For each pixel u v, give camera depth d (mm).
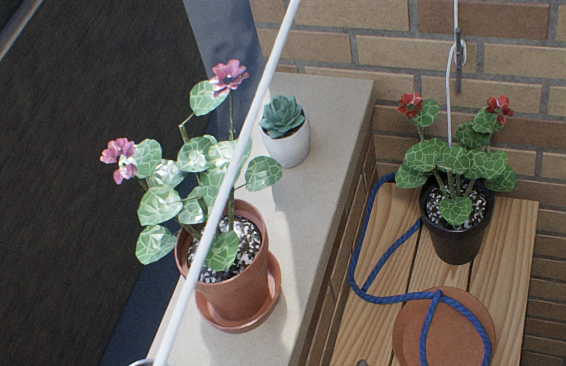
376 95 1277
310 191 1135
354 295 1259
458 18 1111
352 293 1262
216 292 926
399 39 1175
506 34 1106
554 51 1104
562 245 1420
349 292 1264
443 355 1160
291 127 1116
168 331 326
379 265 1272
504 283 1222
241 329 992
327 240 1084
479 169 1051
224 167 799
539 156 1272
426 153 1081
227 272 938
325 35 1215
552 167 1277
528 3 1060
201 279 943
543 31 1083
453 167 1102
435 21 1128
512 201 1314
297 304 1022
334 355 1200
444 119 1271
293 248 1078
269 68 402
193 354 1005
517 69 1149
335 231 1121
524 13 1071
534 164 1287
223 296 948
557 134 1221
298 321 1006
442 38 1150
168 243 869
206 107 875
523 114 1214
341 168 1151
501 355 1150
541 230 1411
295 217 1111
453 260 1245
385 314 1227
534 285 1541
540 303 1581
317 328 1144
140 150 857
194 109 885
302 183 1147
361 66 1243
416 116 1128
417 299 1207
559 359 1719
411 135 1328
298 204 1124
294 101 1130
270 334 1002
